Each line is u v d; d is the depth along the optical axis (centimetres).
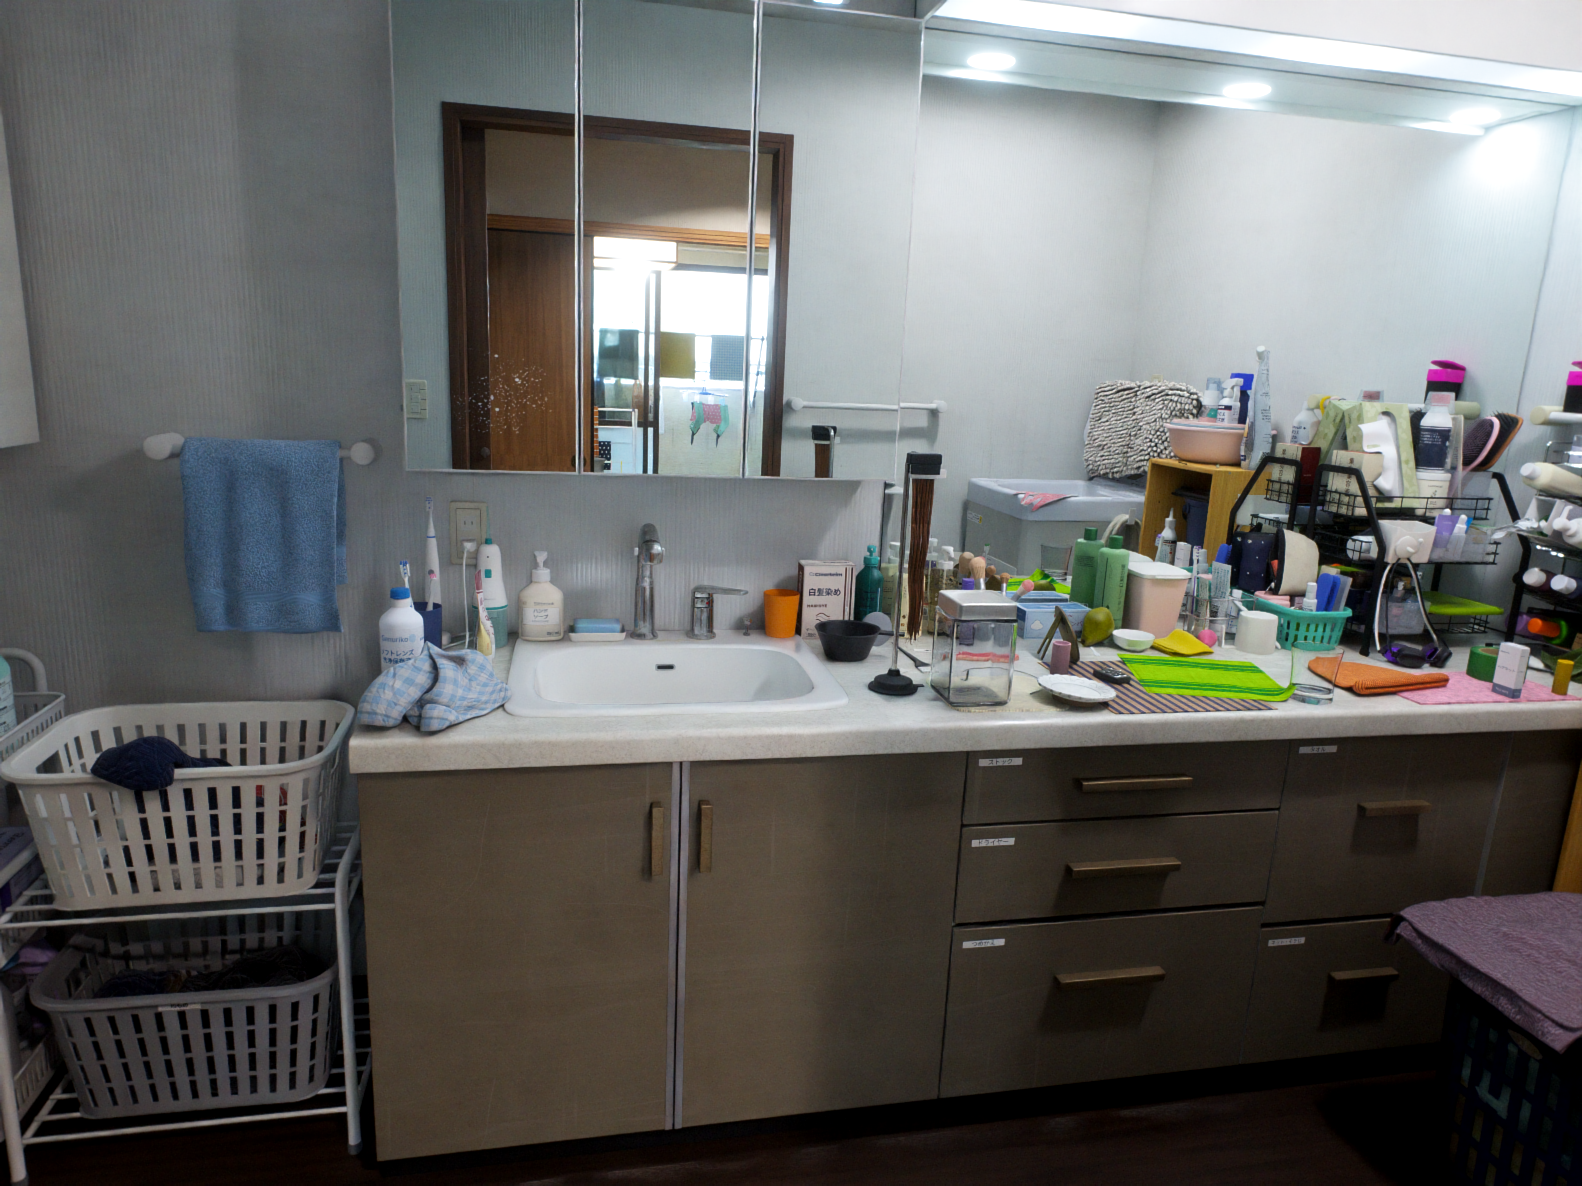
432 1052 158.0
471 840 151.9
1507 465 239.9
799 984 168.9
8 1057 156.6
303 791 186.3
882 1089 176.9
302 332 181.6
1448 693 187.4
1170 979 184.5
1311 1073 202.4
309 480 179.1
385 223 180.5
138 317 175.8
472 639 194.9
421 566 194.7
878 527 211.8
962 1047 178.4
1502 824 191.4
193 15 167.9
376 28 173.7
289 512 179.7
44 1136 171.9
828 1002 170.8
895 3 190.0
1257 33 187.9
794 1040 171.0
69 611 183.7
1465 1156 169.3
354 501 189.6
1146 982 180.9
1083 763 170.8
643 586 194.9
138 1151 169.7
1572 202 224.1
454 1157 168.3
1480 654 196.6
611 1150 174.2
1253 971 188.7
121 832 179.3
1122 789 170.9
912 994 173.9
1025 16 184.7
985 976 176.1
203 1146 171.3
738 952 165.2
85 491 180.0
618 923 159.7
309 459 178.5
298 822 162.0
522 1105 163.2
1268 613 214.1
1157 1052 187.6
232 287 177.8
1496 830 191.4
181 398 179.9
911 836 167.1
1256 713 172.7
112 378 177.0
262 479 177.9
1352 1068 204.5
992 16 185.4
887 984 172.4
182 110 170.5
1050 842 172.9
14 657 178.2
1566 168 225.4
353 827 203.0
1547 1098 155.0
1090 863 174.9
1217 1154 180.0
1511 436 221.0
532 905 156.1
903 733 159.1
